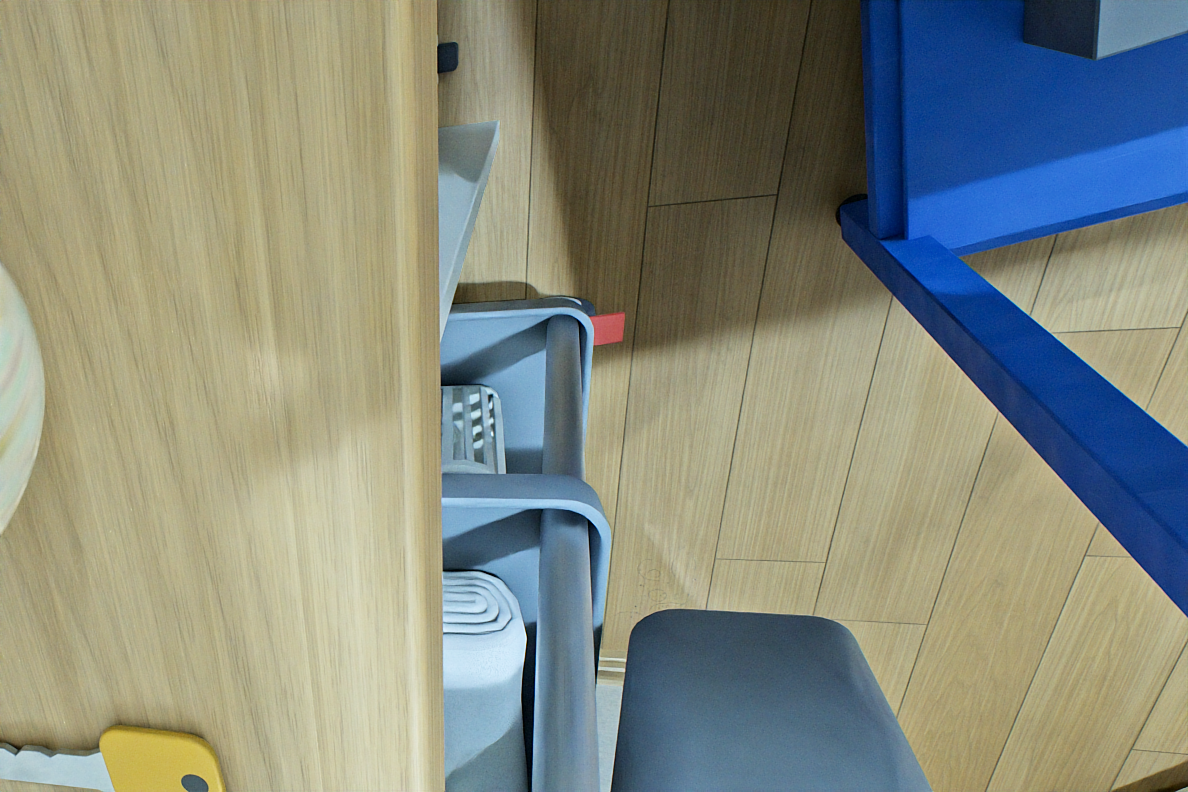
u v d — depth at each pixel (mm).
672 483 959
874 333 825
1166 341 758
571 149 827
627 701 511
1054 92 589
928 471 871
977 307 543
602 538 503
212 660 148
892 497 894
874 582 944
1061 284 761
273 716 150
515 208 869
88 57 104
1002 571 897
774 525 947
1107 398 429
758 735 420
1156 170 593
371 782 150
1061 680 934
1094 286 755
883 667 989
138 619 148
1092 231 736
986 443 842
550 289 897
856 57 728
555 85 805
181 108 103
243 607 139
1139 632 885
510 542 550
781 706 433
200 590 140
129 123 106
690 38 756
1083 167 604
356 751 148
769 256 820
